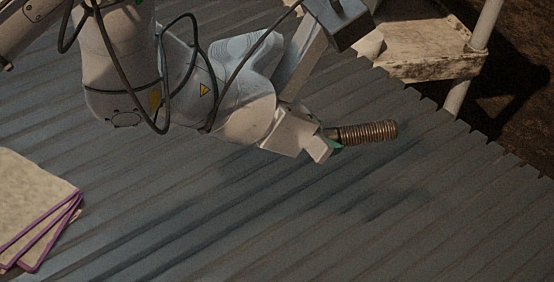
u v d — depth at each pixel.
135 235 1.618
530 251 1.788
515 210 1.854
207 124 1.296
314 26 1.335
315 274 1.634
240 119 1.316
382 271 1.673
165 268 1.584
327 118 1.911
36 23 0.931
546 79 4.067
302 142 1.392
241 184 1.737
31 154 1.672
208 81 1.279
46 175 1.611
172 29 1.989
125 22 1.099
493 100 3.886
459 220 1.801
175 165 1.739
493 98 3.895
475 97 3.873
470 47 2.993
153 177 1.709
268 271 1.616
